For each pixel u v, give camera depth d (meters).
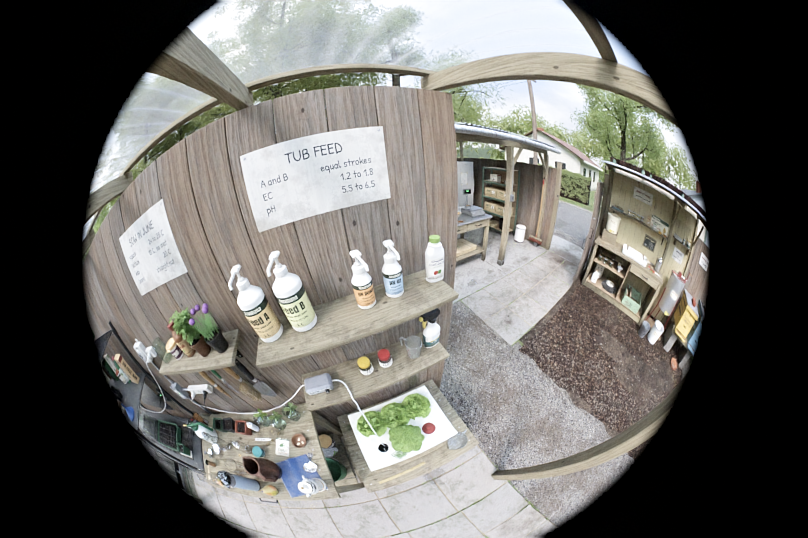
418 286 0.668
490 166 4.364
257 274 0.496
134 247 0.208
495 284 2.850
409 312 0.564
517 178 3.683
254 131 0.336
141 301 0.259
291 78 0.352
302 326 0.507
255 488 0.237
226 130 0.293
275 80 0.325
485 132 1.702
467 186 4.726
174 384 0.392
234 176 0.361
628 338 1.160
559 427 0.846
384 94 0.427
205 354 0.387
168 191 0.256
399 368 0.757
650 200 0.954
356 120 0.438
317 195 0.488
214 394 0.558
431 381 1.214
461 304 2.586
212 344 0.381
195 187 0.309
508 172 2.493
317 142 0.425
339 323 0.547
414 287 0.666
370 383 0.700
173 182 0.258
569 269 2.830
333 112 0.403
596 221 2.102
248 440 0.516
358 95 0.403
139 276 0.243
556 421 0.916
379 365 0.778
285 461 0.474
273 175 0.412
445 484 0.741
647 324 0.961
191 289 0.394
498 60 0.254
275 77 0.314
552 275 2.793
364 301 0.573
